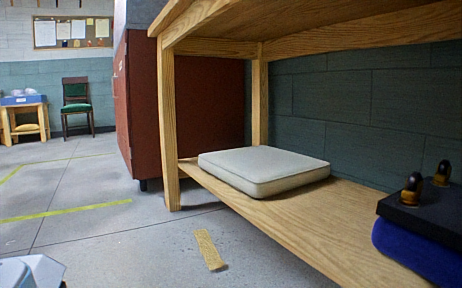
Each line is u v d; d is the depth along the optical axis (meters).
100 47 3.341
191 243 0.804
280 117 1.201
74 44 3.135
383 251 0.357
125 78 1.092
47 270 0.447
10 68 2.746
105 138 3.037
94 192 1.230
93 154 2.129
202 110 1.321
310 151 1.050
